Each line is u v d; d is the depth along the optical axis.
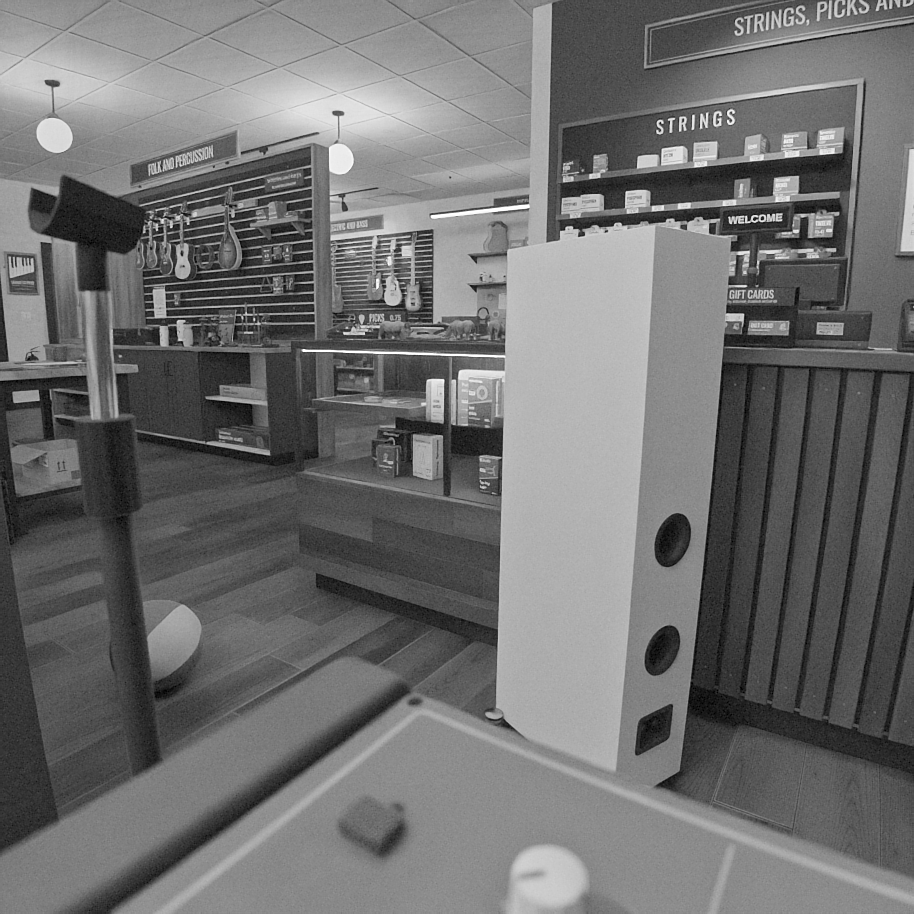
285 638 1.957
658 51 3.125
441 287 8.998
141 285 5.826
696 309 1.074
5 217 7.257
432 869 0.138
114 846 0.134
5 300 7.387
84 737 1.434
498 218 8.310
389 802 0.159
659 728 1.268
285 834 0.147
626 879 0.135
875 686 1.290
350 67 4.328
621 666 1.144
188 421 4.898
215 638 1.945
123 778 1.303
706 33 2.982
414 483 2.071
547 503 1.285
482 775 0.170
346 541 2.151
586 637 1.220
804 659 1.383
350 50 4.044
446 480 1.903
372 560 2.094
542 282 1.232
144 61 4.134
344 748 0.180
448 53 4.099
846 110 2.706
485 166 7.009
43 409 3.810
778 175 2.912
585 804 0.159
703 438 1.147
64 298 6.293
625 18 3.199
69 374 2.954
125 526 0.373
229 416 4.991
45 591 2.256
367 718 0.194
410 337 2.080
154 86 4.587
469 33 3.808
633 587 1.108
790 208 1.500
